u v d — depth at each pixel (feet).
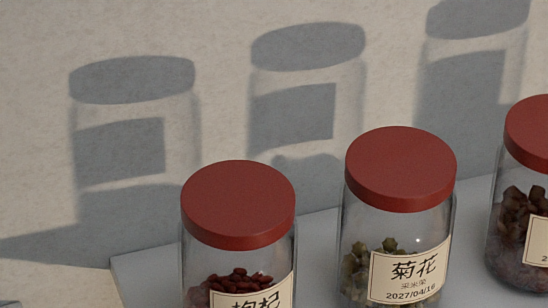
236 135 4.241
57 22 3.807
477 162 4.631
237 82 4.122
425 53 4.280
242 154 4.293
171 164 4.229
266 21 4.023
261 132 4.264
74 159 4.104
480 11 4.249
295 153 4.358
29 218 4.183
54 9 3.780
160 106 4.086
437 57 4.305
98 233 4.302
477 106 4.480
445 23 4.234
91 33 3.862
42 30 3.808
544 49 4.423
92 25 3.848
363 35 4.164
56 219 4.217
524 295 4.275
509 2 4.263
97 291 4.445
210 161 4.270
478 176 4.660
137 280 4.295
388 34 4.191
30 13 3.764
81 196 4.195
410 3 4.147
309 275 4.322
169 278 4.303
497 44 4.349
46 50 3.850
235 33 4.014
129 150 4.147
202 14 3.940
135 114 4.075
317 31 4.102
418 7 4.165
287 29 4.063
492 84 4.443
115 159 4.151
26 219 4.181
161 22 3.913
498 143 4.609
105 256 4.367
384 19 4.152
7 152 4.014
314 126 4.316
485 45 4.337
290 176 4.409
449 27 4.248
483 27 4.290
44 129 4.006
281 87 4.184
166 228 4.377
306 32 4.091
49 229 4.232
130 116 4.074
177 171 4.253
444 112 4.451
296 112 4.260
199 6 3.921
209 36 3.992
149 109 4.080
